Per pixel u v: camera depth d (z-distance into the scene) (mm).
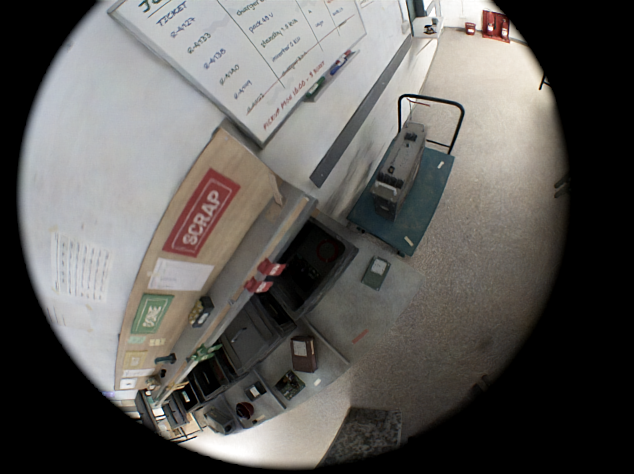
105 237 287
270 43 373
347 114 784
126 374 336
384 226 916
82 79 133
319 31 443
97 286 279
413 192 894
